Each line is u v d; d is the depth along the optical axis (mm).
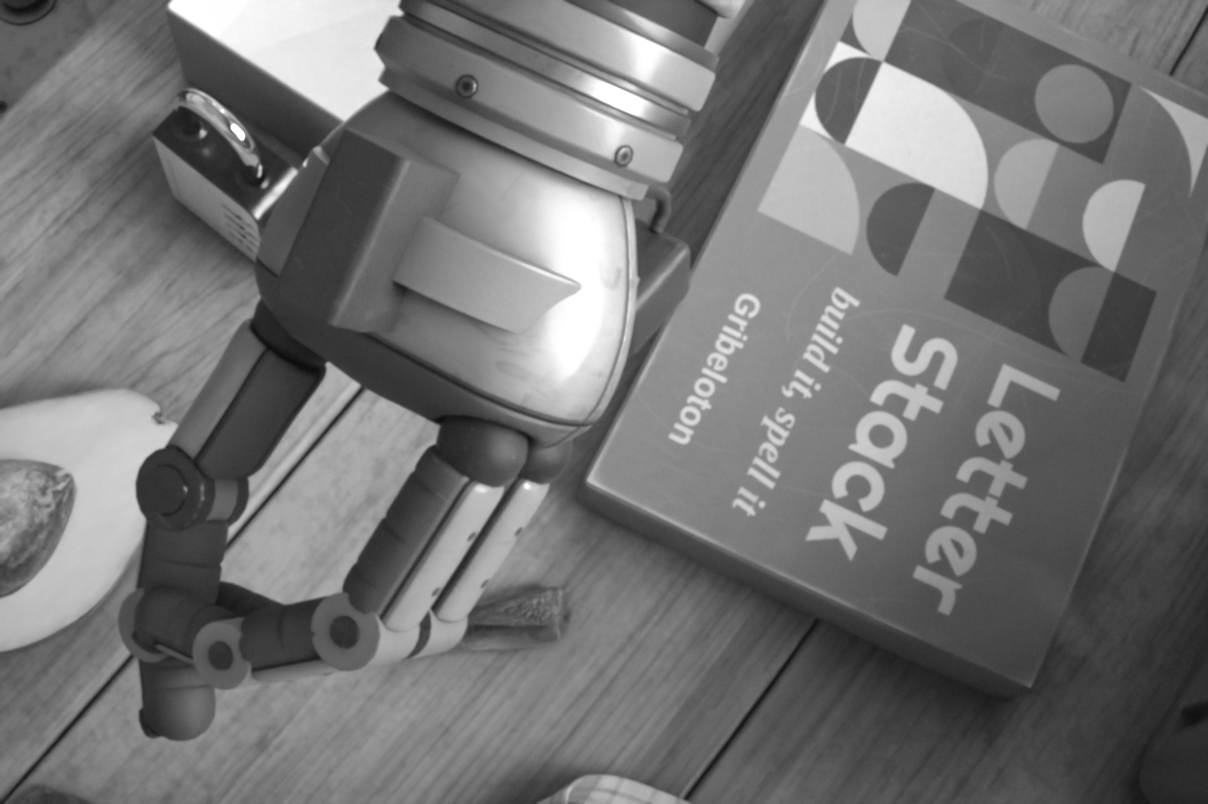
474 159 304
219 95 582
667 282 386
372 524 519
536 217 302
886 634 488
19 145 577
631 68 302
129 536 489
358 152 291
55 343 544
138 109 585
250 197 517
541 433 304
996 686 483
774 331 528
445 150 306
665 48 305
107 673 494
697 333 527
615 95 303
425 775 482
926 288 535
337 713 490
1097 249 542
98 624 501
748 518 499
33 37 1152
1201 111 567
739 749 487
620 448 509
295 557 513
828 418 514
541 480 319
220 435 333
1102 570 514
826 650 502
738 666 500
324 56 593
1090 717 490
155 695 329
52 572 475
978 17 582
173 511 334
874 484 504
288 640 308
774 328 528
